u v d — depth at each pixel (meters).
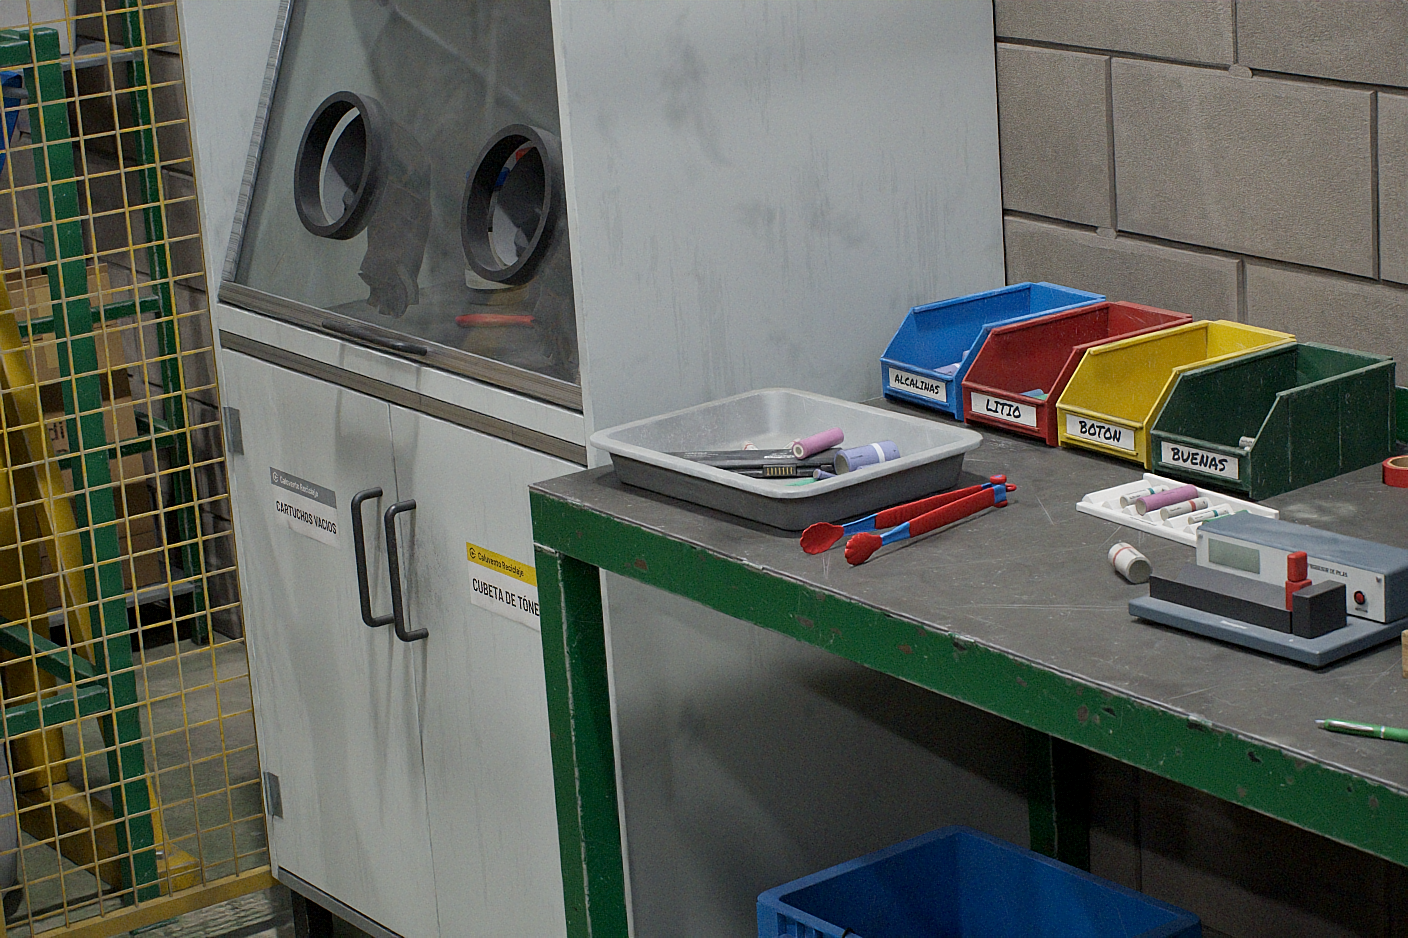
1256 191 3.617
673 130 3.678
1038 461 3.536
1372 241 3.494
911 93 3.855
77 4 5.946
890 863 3.822
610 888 3.683
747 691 3.876
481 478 3.913
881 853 3.829
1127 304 3.750
